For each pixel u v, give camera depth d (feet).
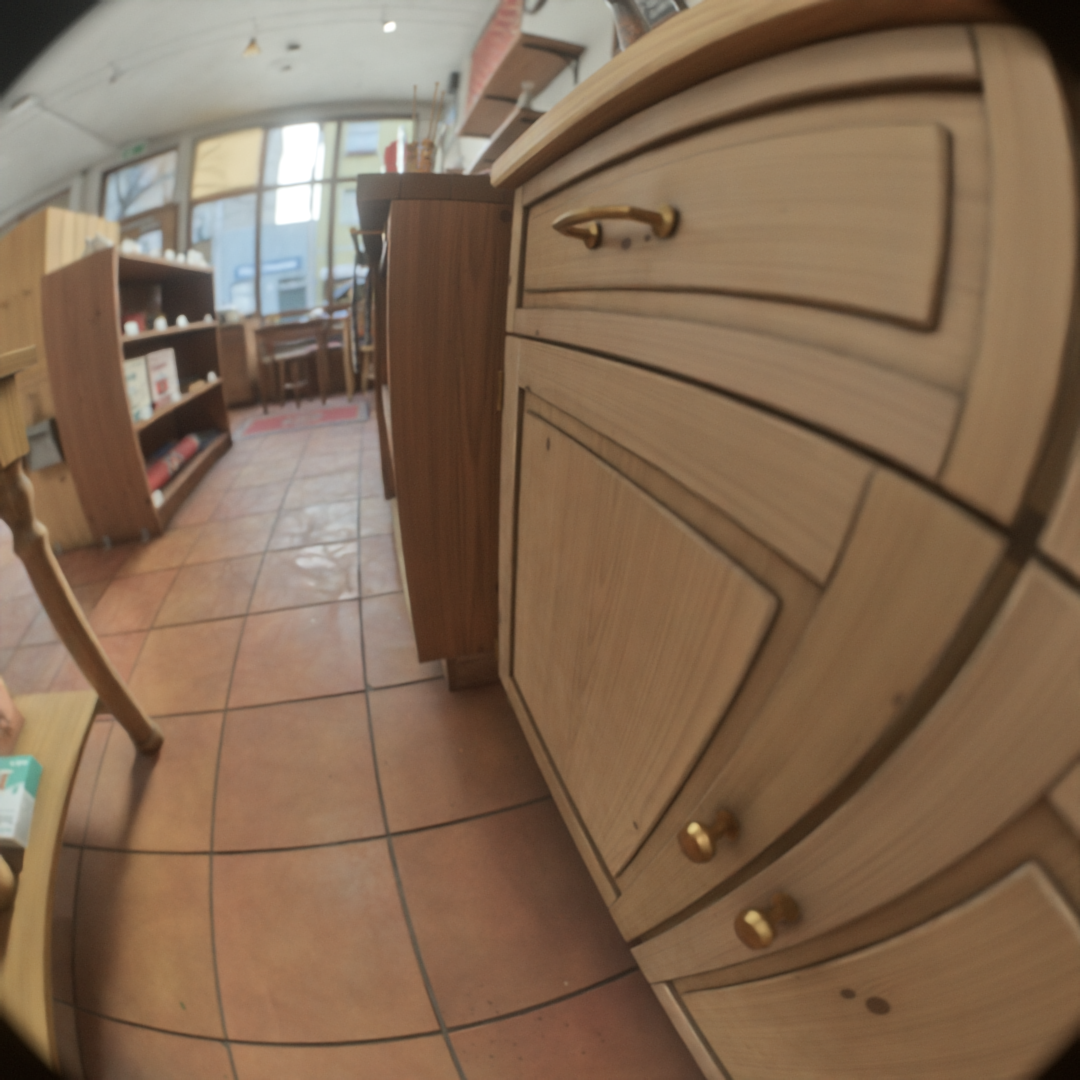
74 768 1.165
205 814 1.673
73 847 1.069
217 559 3.829
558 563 1.397
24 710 1.235
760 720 0.624
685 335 0.660
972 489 0.288
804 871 0.511
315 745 2.276
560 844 1.945
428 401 1.789
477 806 2.105
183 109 4.169
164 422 5.773
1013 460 0.238
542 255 1.139
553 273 1.095
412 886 1.652
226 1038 0.661
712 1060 0.680
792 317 0.481
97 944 0.687
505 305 1.678
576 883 1.754
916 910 0.318
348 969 1.203
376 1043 0.912
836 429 0.440
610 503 1.026
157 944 0.908
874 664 0.424
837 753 0.476
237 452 6.803
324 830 1.819
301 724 2.387
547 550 1.474
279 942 1.216
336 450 6.854
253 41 2.488
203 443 6.023
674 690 0.873
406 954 1.337
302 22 2.876
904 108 0.186
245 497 5.141
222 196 7.531
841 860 0.445
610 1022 1.114
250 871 1.489
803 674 0.537
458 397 1.832
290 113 6.670
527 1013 1.153
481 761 2.364
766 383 0.528
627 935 1.231
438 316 1.603
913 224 0.258
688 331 0.651
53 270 1.800
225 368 9.297
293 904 1.414
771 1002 0.527
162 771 1.793
